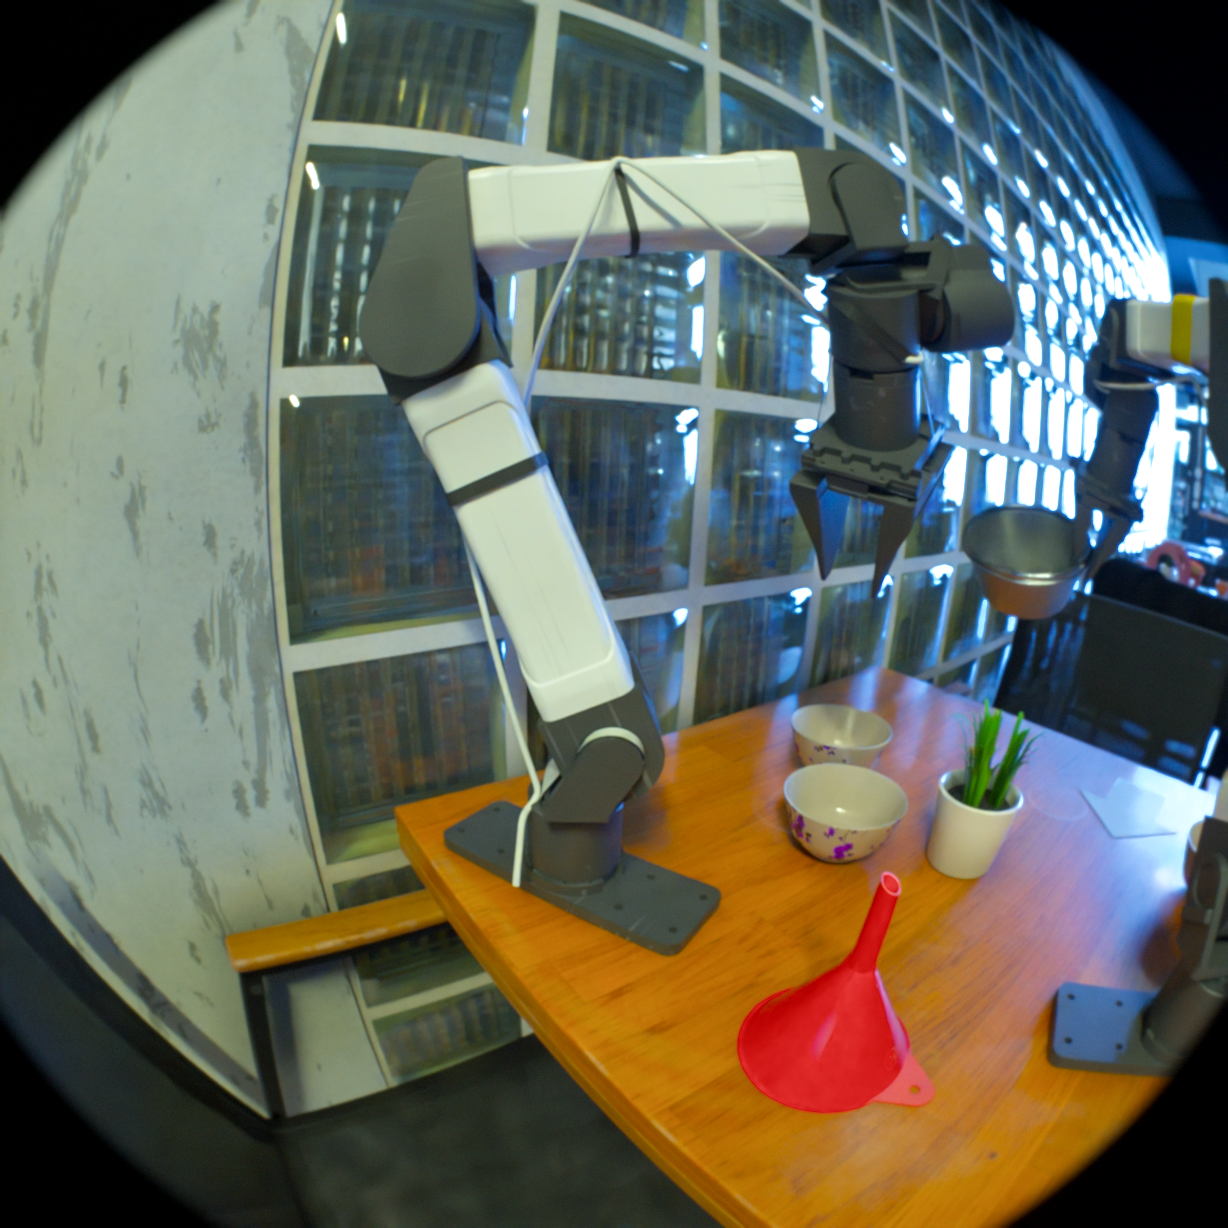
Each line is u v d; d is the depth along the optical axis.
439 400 0.322
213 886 0.440
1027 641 1.076
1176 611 1.134
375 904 0.515
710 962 0.361
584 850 0.402
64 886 0.354
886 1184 0.190
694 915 0.392
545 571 0.359
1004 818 0.398
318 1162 0.402
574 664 0.369
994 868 0.431
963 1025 0.284
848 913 0.400
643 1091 0.265
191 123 0.280
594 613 0.367
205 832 0.429
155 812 0.401
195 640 0.400
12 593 0.304
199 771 0.419
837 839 0.428
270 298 0.368
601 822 0.385
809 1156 0.216
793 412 0.686
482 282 0.361
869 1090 0.247
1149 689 0.863
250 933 0.447
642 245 0.323
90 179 0.250
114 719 0.371
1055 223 1.107
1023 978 0.310
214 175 0.309
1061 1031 0.248
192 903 0.430
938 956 0.347
